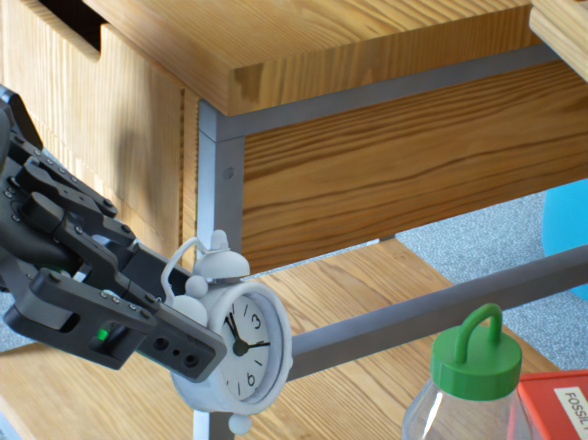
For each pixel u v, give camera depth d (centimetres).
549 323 263.1
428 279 182.7
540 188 133.6
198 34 111.4
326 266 184.0
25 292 63.7
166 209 119.0
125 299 68.2
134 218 124.4
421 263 185.5
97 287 68.1
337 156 120.5
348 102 115.3
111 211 74.8
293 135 117.4
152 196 120.5
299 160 118.7
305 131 117.8
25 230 66.2
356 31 113.0
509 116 128.1
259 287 74.5
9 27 136.4
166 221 119.4
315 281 181.3
